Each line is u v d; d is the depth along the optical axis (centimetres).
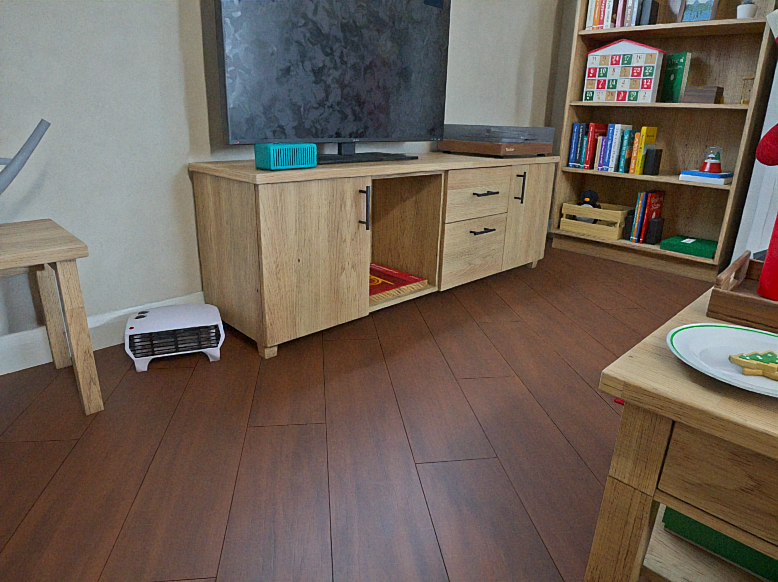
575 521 91.7
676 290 224.1
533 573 80.6
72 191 138.0
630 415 58.3
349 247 158.3
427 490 98.8
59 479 97.6
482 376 143.8
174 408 123.4
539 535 88.4
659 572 65.8
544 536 88.2
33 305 138.2
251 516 90.8
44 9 122.6
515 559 83.3
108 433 112.6
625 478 60.3
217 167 142.7
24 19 120.3
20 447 106.3
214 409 123.7
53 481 96.9
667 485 56.9
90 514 89.4
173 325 140.5
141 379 136.2
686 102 230.3
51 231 119.0
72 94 132.0
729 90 235.2
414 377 142.2
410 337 168.0
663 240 249.5
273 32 144.6
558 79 296.0
